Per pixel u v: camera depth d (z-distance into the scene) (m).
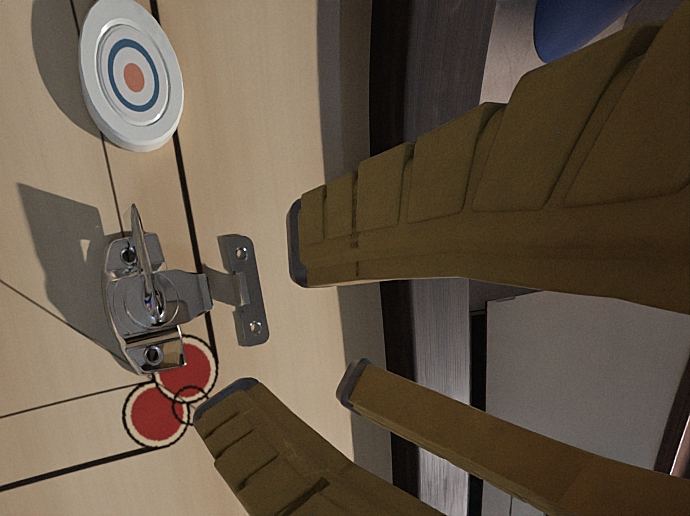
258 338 0.202
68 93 0.150
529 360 0.874
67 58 0.147
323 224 0.092
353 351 0.222
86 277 0.172
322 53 0.173
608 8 0.803
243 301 0.188
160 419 0.201
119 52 0.145
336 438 0.234
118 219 0.168
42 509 0.195
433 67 0.172
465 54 0.175
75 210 0.162
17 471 0.187
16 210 0.156
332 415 0.229
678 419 0.670
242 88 0.167
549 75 0.053
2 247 0.158
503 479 0.100
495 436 0.103
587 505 0.084
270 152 0.178
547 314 0.812
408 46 0.167
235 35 0.161
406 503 0.072
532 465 0.094
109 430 0.195
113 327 0.173
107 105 0.148
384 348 0.227
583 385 0.788
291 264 0.105
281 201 0.186
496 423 0.103
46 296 0.169
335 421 0.231
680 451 0.684
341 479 0.082
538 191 0.056
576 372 0.793
